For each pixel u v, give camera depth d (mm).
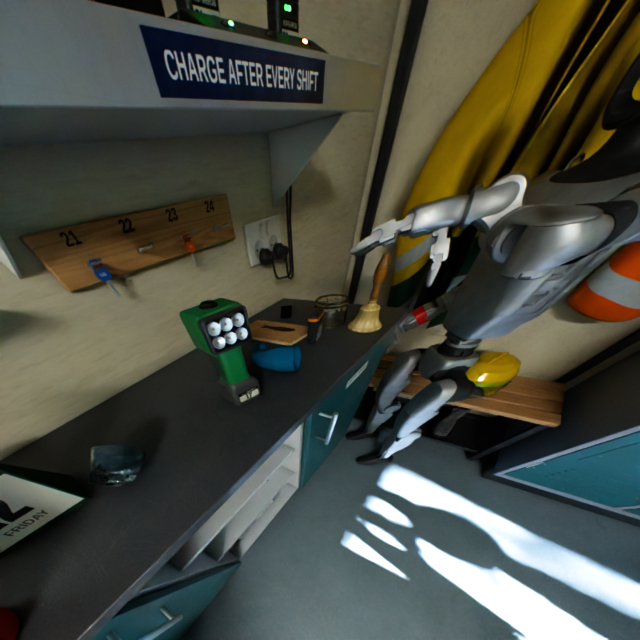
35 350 341
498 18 447
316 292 856
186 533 269
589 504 930
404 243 680
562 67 411
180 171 355
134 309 414
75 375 400
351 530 1023
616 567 834
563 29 360
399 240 687
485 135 465
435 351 653
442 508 1040
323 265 793
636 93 365
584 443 697
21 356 333
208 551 721
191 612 655
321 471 1238
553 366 894
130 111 200
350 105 319
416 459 1218
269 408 390
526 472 913
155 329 464
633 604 767
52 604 233
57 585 245
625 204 239
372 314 492
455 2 453
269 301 682
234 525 766
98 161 288
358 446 1317
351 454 1287
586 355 818
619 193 300
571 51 396
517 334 861
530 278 296
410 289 803
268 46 216
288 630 825
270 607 875
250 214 483
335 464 1256
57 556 265
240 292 579
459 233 618
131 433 389
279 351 404
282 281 677
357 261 887
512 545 916
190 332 278
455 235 624
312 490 1171
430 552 933
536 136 451
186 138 339
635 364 718
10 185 250
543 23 365
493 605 806
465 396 655
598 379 819
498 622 776
